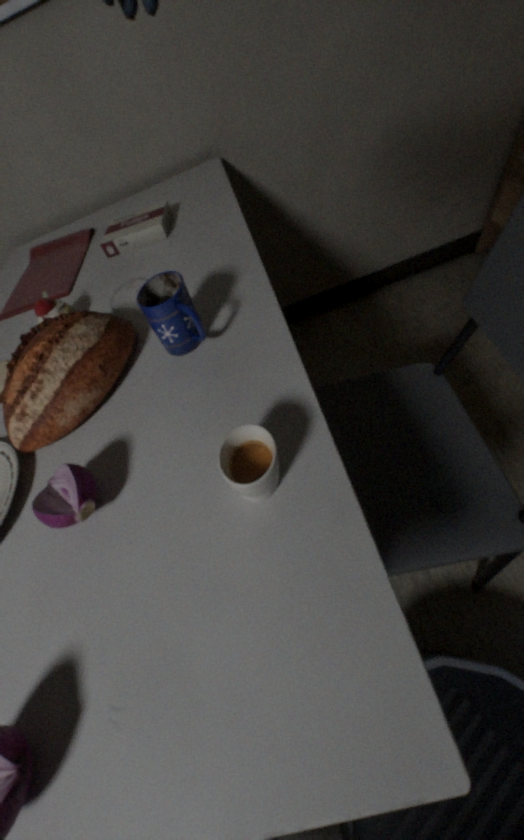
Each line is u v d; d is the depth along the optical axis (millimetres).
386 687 227
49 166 901
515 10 865
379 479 578
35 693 290
